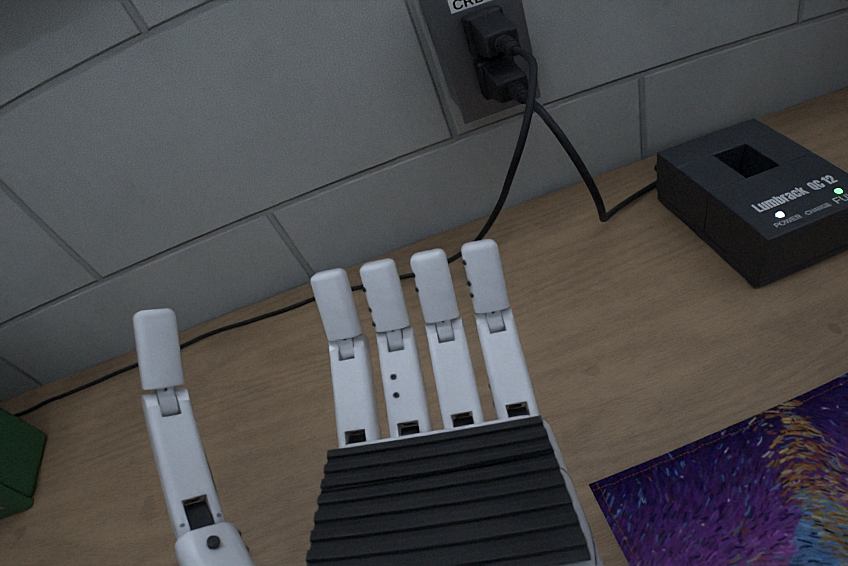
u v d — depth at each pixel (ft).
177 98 1.308
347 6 1.248
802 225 1.104
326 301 0.638
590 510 1.000
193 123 1.369
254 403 1.488
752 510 0.891
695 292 1.304
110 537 1.275
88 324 1.778
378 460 0.513
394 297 0.635
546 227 1.663
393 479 0.488
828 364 1.044
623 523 0.957
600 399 1.175
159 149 1.396
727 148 1.379
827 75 1.725
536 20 1.380
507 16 1.188
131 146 1.367
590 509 1.001
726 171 1.313
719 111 1.745
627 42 1.483
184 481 0.481
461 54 1.235
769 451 0.959
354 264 1.876
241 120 1.399
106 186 1.431
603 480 1.034
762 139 1.362
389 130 1.530
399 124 1.524
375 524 0.432
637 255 1.459
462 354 0.625
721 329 1.201
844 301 1.136
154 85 1.268
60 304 1.684
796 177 1.217
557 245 1.588
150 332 0.527
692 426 1.057
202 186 1.513
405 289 1.651
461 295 1.558
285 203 1.627
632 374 1.195
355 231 1.771
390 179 1.655
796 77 1.704
